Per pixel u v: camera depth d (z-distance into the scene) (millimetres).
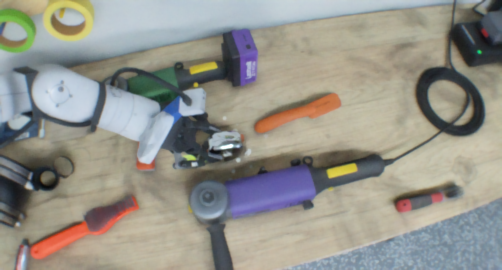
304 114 738
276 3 853
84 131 759
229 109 788
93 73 834
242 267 635
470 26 850
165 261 638
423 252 1478
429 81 821
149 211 682
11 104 401
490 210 1558
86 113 466
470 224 1530
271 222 675
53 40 769
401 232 662
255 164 729
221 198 607
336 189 704
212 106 791
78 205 684
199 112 495
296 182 633
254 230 667
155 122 516
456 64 855
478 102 786
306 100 799
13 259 626
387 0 925
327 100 742
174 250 648
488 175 714
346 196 698
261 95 805
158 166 726
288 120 736
